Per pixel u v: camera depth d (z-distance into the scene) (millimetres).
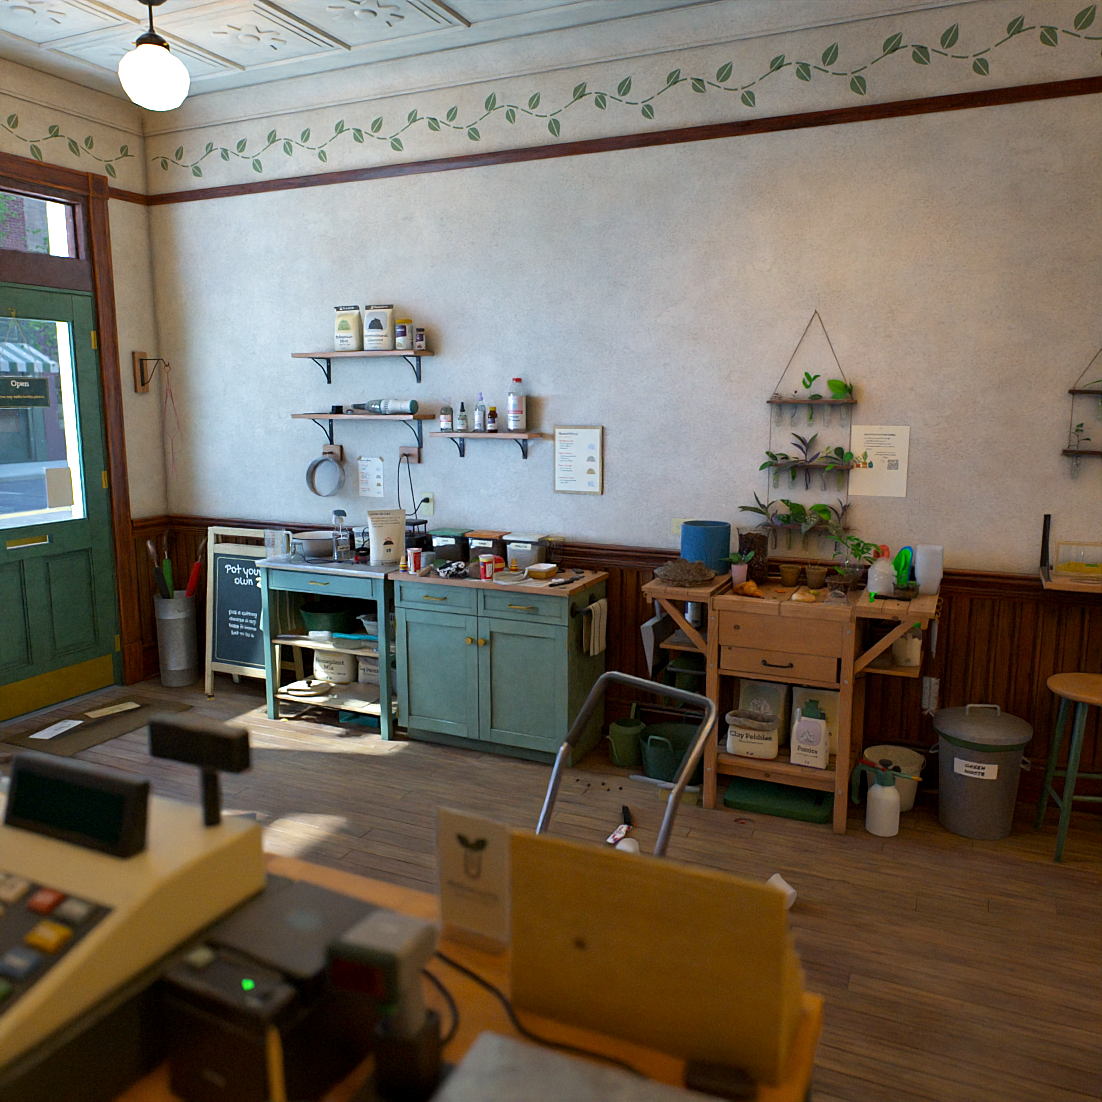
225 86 4557
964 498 3557
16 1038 801
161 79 3468
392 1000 783
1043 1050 2268
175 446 5244
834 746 3590
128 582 5095
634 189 3923
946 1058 2242
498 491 4410
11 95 4322
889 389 3613
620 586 4202
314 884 1023
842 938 2737
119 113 4828
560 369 4185
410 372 4520
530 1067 829
